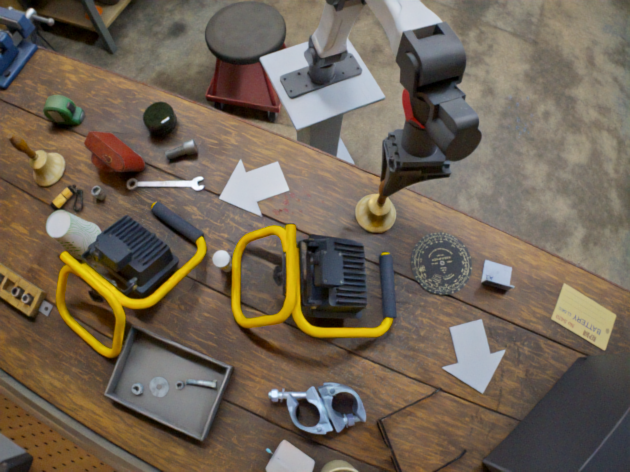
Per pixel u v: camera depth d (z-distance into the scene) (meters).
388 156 0.652
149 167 0.878
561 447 0.556
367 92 1.021
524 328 0.805
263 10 1.613
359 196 0.872
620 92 2.110
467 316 0.807
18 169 0.868
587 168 1.943
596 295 0.826
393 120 1.969
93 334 0.770
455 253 0.840
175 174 0.874
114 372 0.718
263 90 1.873
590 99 2.077
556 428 0.615
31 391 0.735
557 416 0.646
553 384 0.769
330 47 0.842
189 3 2.164
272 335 0.784
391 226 0.851
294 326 0.792
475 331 0.795
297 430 0.734
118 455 0.679
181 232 0.817
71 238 0.734
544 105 2.043
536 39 2.185
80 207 0.846
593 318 0.808
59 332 0.767
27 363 0.744
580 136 1.998
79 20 1.900
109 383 0.711
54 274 0.800
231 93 1.864
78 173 0.869
